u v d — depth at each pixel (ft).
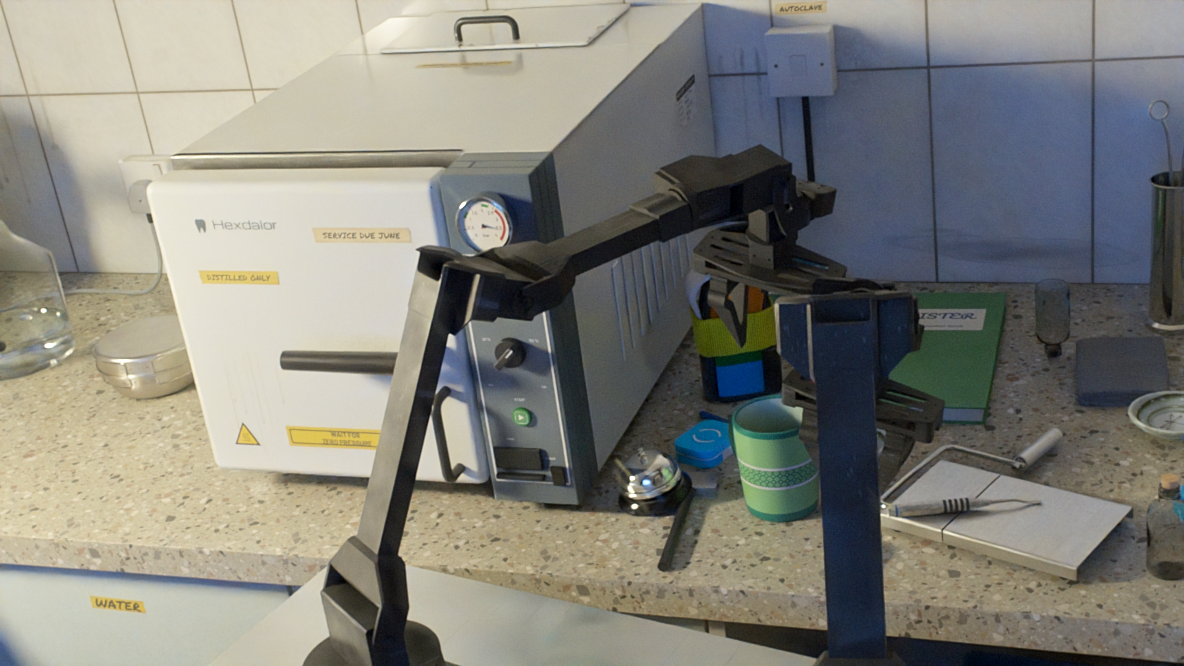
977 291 7.281
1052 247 7.180
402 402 4.556
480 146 5.725
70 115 8.556
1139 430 6.016
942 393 6.309
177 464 6.763
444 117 6.104
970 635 5.203
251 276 5.927
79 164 8.675
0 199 8.946
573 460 5.839
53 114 8.587
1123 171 6.942
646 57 6.503
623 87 6.241
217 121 8.283
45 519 6.483
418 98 6.383
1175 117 6.781
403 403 4.551
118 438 7.057
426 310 4.495
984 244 7.271
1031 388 6.407
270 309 5.966
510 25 6.908
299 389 6.084
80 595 6.520
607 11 7.167
